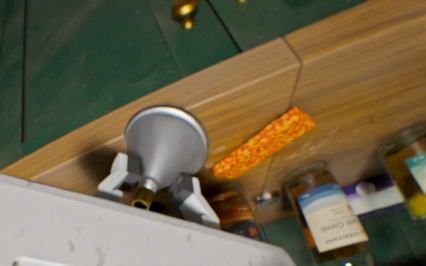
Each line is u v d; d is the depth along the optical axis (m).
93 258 0.100
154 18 0.320
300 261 0.609
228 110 0.216
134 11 0.343
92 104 0.317
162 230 0.119
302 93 0.204
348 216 0.309
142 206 0.157
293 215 0.643
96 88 0.333
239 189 0.403
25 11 0.501
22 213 0.097
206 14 0.273
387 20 0.150
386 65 0.180
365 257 0.545
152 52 0.305
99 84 0.332
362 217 0.505
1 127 0.401
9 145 0.376
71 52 0.383
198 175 0.332
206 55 0.259
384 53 0.168
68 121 0.329
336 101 0.219
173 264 0.113
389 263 0.519
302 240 0.618
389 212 0.513
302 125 0.229
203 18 0.273
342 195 0.322
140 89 0.288
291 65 0.176
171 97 0.218
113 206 0.115
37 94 0.393
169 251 0.115
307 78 0.188
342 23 0.165
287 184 0.416
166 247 0.115
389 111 0.244
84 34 0.381
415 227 0.509
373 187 0.452
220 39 0.256
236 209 0.351
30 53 0.442
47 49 0.419
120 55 0.330
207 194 0.401
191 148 0.160
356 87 0.203
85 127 0.256
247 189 0.408
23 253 0.090
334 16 0.168
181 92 0.215
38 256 0.092
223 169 0.297
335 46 0.164
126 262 0.104
